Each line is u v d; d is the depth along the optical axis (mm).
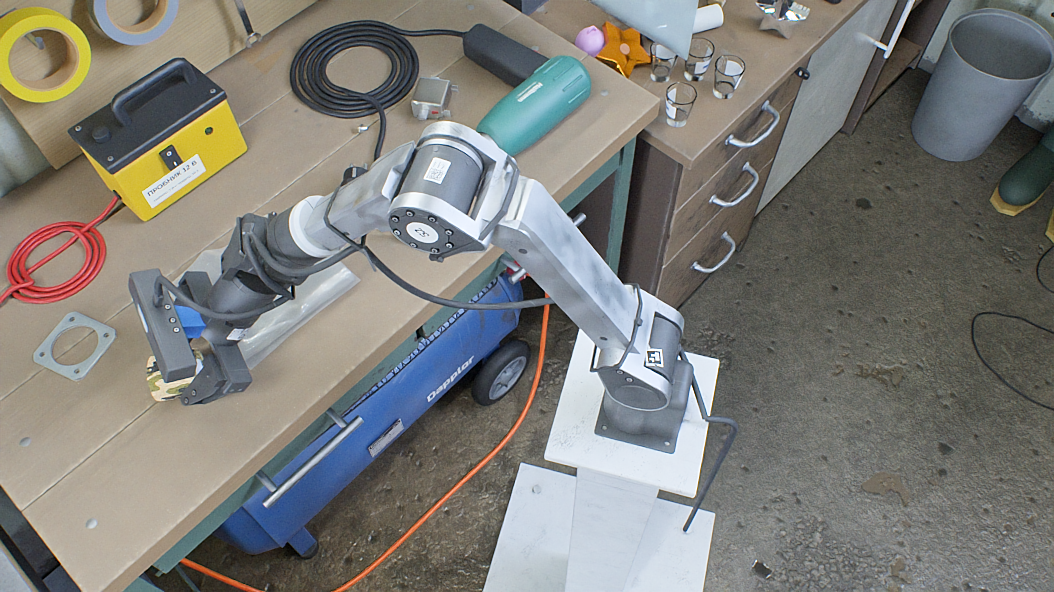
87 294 1067
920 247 2141
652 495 1035
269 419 974
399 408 1601
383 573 1741
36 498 931
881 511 1793
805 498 1809
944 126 2202
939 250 2136
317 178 1159
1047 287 2074
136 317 1048
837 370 1966
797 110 1846
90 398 992
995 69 2241
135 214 1131
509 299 1706
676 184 1441
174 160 1081
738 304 2062
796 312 2048
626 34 1420
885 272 2104
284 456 1052
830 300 2064
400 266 1081
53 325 1044
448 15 1326
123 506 923
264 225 837
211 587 1732
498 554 1745
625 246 1679
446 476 1847
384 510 1810
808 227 2179
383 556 1750
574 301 749
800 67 1526
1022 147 2307
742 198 1639
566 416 952
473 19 1320
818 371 1966
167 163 1076
